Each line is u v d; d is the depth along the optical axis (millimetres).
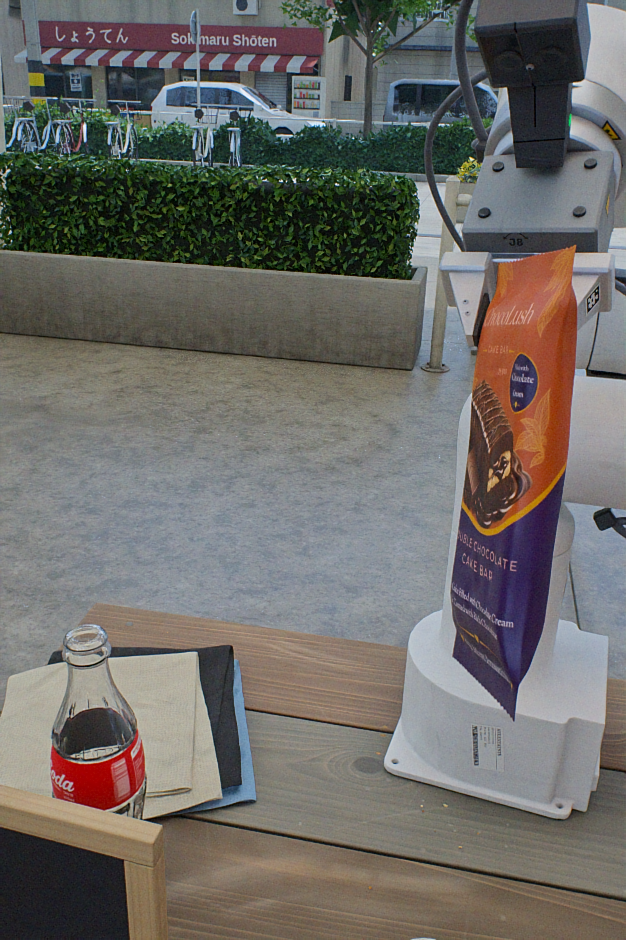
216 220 3983
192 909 491
